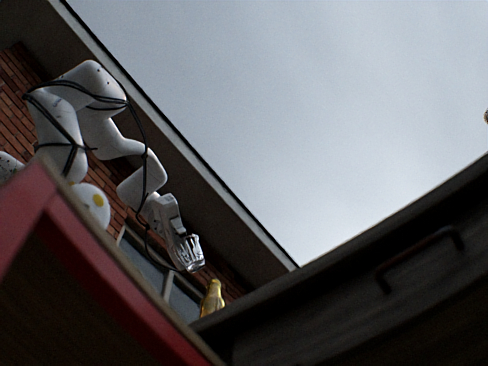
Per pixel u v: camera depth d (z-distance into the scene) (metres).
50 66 2.805
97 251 0.321
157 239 2.978
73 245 0.298
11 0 2.520
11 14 2.578
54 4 2.594
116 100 0.873
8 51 2.504
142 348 0.402
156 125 3.035
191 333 0.399
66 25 2.643
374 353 0.445
